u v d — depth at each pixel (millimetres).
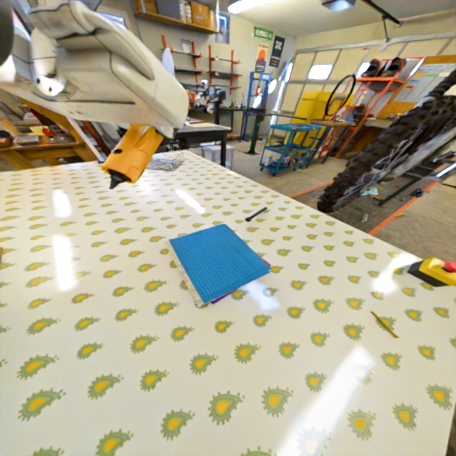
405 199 1313
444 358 278
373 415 223
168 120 147
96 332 281
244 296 345
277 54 3496
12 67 124
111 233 471
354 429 213
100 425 205
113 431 202
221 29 2729
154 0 2026
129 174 189
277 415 219
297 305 336
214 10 2376
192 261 379
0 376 234
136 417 211
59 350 260
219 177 819
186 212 570
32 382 231
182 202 620
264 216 576
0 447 189
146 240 456
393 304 348
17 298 318
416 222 1821
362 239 506
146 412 215
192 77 3039
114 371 244
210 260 384
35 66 126
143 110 139
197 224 522
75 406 216
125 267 385
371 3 2000
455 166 2817
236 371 251
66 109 178
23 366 243
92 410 214
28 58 127
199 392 232
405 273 413
